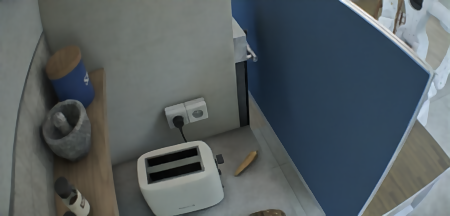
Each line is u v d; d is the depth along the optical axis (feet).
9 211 0.873
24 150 1.340
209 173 2.949
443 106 8.578
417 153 4.585
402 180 4.243
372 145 2.500
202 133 3.968
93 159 1.897
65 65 1.931
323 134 3.336
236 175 3.619
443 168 4.327
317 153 3.631
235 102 3.829
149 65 2.970
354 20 2.230
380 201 4.020
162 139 3.744
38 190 1.383
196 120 3.565
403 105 1.996
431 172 4.298
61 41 2.317
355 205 3.064
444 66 5.108
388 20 5.518
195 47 3.061
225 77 3.493
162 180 2.869
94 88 2.421
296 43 3.285
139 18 2.584
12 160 1.102
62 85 1.974
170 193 2.879
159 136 3.688
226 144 3.974
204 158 3.071
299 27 3.104
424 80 1.730
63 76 1.934
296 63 3.441
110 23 2.478
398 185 4.186
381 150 2.392
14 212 0.901
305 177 4.246
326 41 2.711
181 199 3.004
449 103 8.672
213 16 2.904
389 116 2.181
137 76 2.992
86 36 2.436
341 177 3.209
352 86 2.544
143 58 2.885
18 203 0.981
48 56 2.236
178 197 2.963
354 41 2.321
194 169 3.113
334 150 3.195
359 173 2.827
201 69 3.280
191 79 3.314
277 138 4.978
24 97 1.523
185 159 3.055
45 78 2.090
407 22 5.430
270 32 3.864
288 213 3.284
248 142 3.998
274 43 3.855
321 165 3.619
